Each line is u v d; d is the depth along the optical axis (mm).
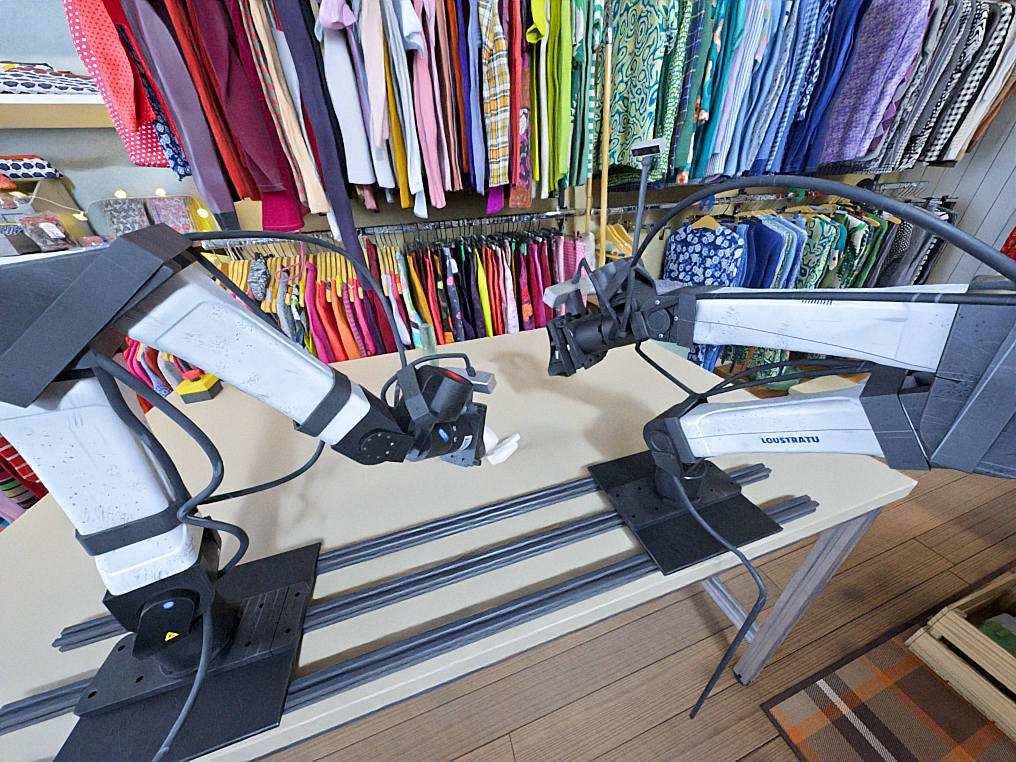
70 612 430
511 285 1215
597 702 919
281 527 527
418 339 1201
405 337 1187
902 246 1817
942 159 1630
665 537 444
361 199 1040
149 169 1170
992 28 1350
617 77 1249
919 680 914
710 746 834
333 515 542
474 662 369
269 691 326
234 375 266
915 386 275
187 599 295
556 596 393
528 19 922
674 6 978
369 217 1438
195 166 839
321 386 307
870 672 935
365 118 954
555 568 442
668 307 375
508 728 884
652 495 495
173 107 778
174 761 288
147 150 841
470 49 884
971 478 1504
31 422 211
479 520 498
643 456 582
